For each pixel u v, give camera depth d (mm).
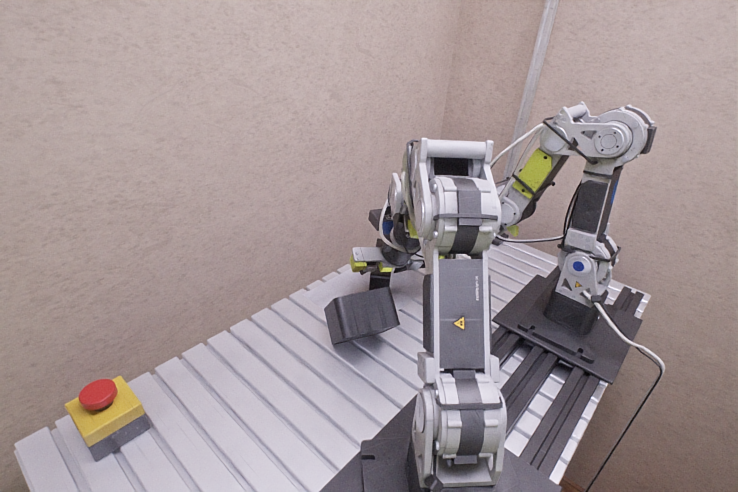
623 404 1093
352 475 473
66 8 464
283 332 731
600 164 588
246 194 749
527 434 588
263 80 684
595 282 643
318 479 512
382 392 639
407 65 941
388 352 705
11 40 441
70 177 532
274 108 721
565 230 714
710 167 790
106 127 540
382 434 520
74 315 605
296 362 673
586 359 649
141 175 598
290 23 679
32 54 458
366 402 615
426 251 438
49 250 547
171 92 583
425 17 922
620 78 835
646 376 1023
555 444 530
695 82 760
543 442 533
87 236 576
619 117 551
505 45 962
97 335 644
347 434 575
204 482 501
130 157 577
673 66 772
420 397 397
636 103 832
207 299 778
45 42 462
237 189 730
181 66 579
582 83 884
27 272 538
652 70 796
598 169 592
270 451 547
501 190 758
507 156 1058
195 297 755
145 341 713
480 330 403
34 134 487
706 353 913
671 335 949
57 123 499
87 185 550
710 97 753
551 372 681
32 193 509
